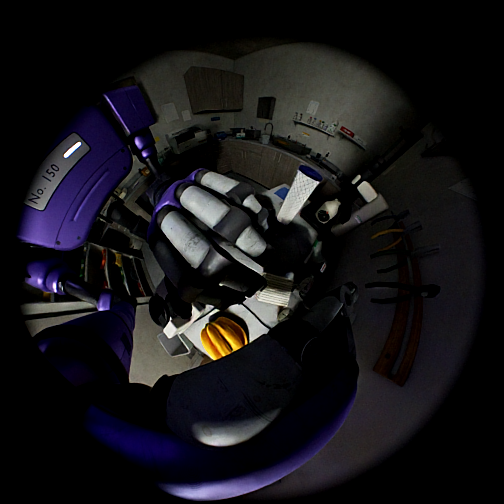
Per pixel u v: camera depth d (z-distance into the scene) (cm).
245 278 9.5
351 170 46.8
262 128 56.8
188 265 8.9
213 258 7.0
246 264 33.4
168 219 6.2
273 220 37.3
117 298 10.5
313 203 38.3
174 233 6.5
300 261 35.5
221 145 74.1
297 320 5.1
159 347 49.0
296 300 32.9
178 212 7.0
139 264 98.9
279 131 53.7
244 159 104.3
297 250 36.1
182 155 53.0
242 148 82.3
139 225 27.4
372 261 16.1
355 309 14.4
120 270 45.9
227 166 130.3
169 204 6.4
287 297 25.7
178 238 6.6
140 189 44.3
